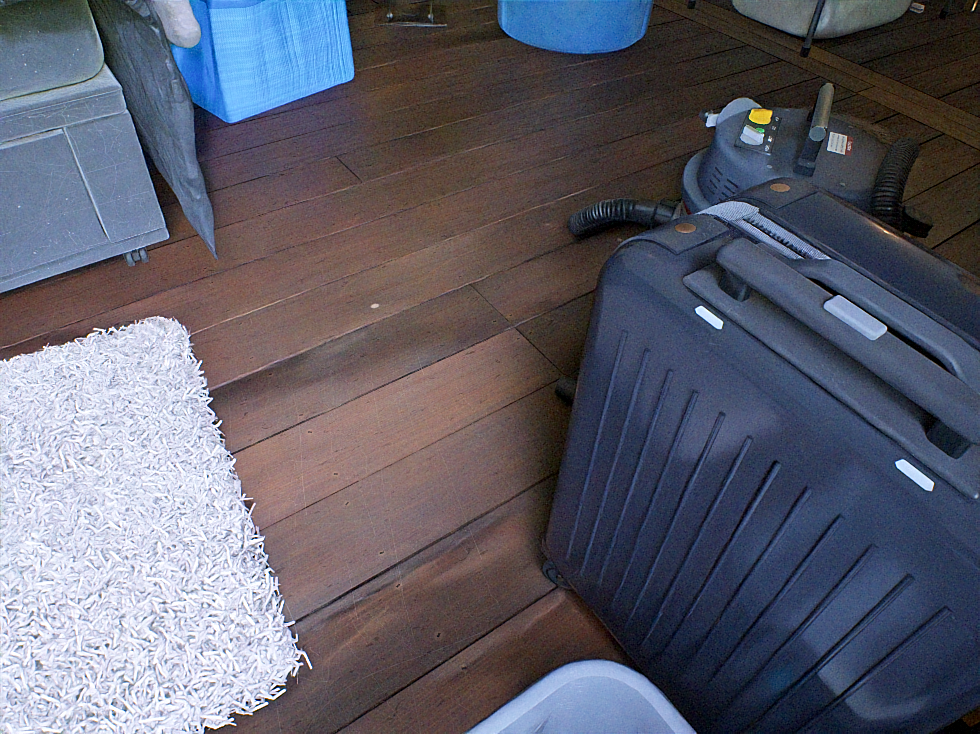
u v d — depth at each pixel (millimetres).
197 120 1692
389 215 1424
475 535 905
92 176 1071
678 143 1702
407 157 1596
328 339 1156
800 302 389
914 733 426
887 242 498
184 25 943
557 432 1034
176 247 1320
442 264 1312
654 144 1693
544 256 1344
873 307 401
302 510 920
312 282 1259
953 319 438
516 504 942
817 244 491
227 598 768
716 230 495
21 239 1062
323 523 908
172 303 1203
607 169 1594
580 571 730
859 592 413
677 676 646
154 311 1187
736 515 483
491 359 1137
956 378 347
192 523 834
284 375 1094
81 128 1017
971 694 376
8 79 924
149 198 1148
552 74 1970
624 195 1517
